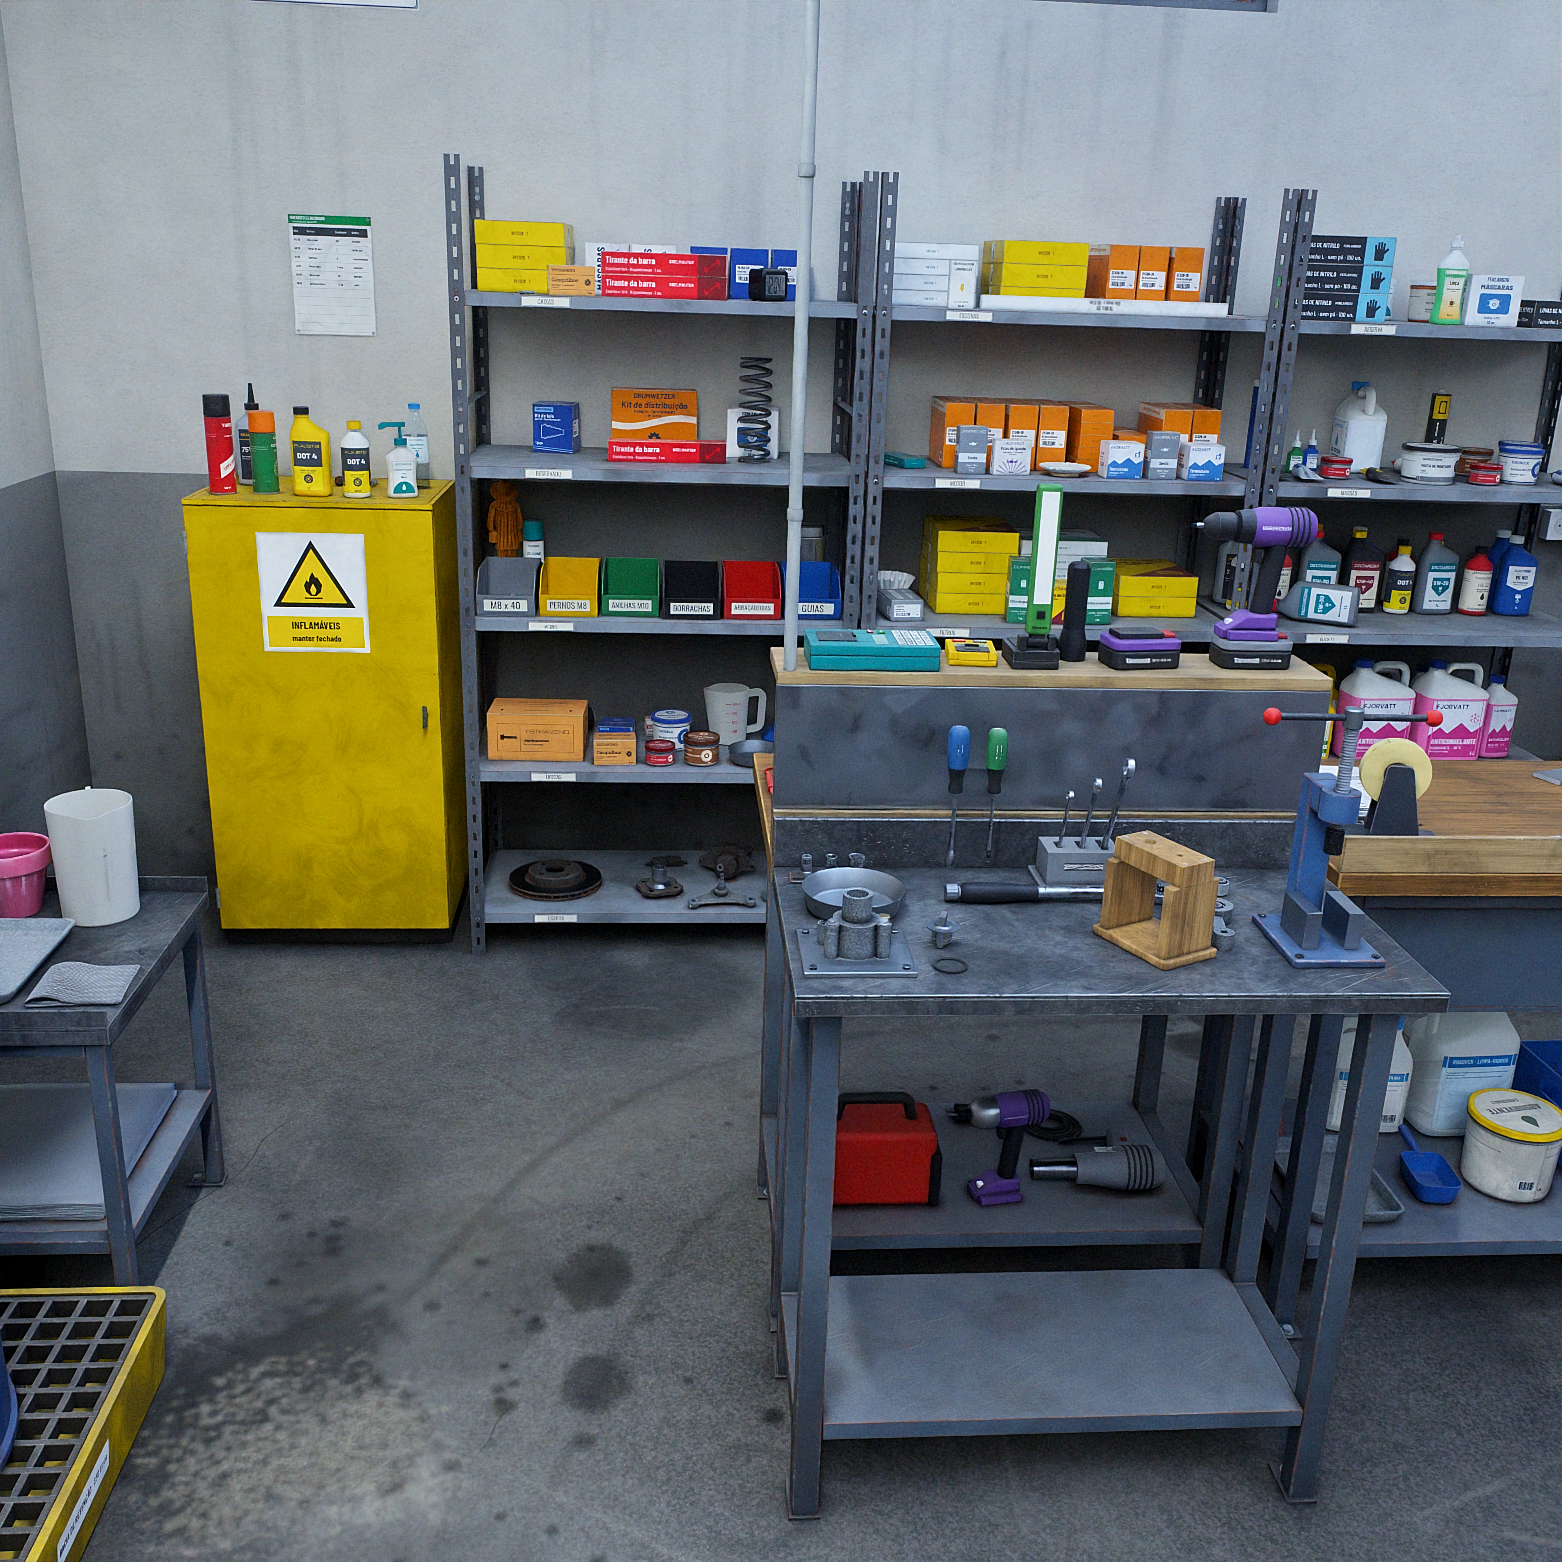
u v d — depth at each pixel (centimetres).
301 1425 242.7
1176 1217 275.1
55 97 378.7
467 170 391.2
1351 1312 278.5
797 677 230.1
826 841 234.2
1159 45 394.4
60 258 390.5
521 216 395.7
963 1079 354.4
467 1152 318.4
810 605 391.0
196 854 444.3
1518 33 400.2
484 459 381.0
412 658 384.8
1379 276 379.8
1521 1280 289.3
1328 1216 221.2
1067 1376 234.2
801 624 387.5
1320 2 394.1
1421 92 403.0
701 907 414.3
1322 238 377.9
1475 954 257.3
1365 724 421.8
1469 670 456.5
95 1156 268.0
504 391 409.4
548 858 444.4
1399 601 423.9
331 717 388.0
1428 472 396.4
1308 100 401.5
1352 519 438.8
